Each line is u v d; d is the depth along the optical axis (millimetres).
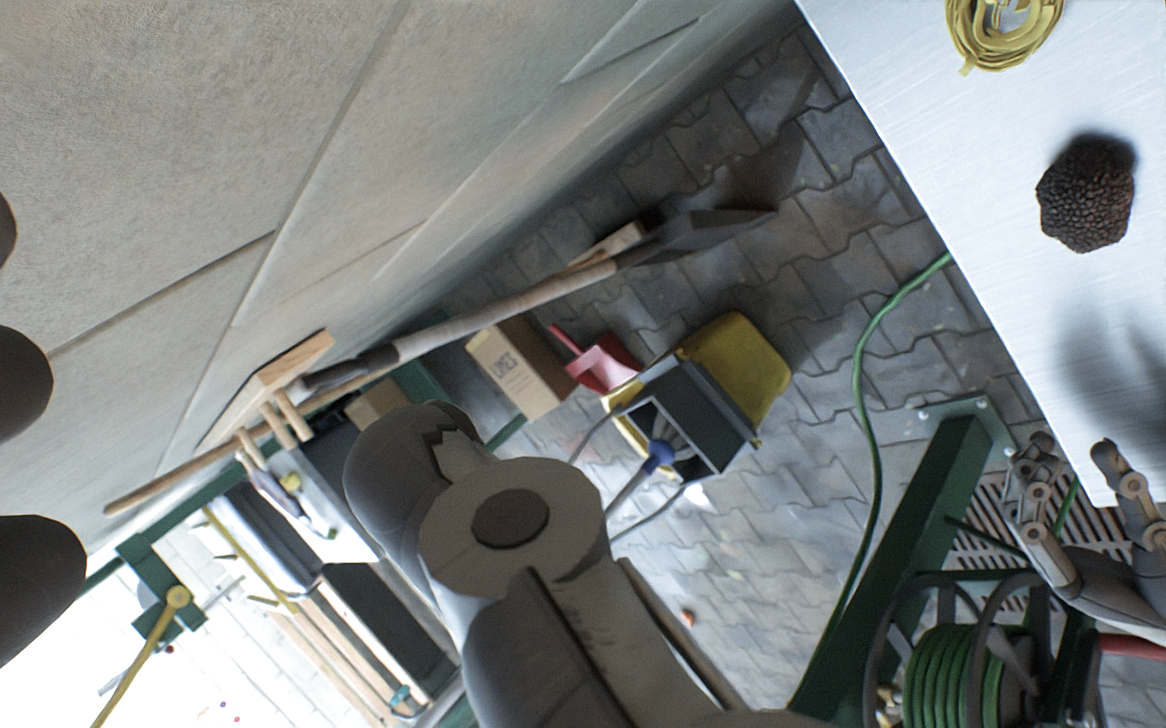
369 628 5689
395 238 590
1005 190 452
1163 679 1644
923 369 1579
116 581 4779
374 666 5631
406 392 2828
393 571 5466
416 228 608
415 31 222
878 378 1667
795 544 2220
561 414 2635
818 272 1602
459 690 1193
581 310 2206
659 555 2787
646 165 1727
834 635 1231
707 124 1560
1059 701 885
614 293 2065
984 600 1859
